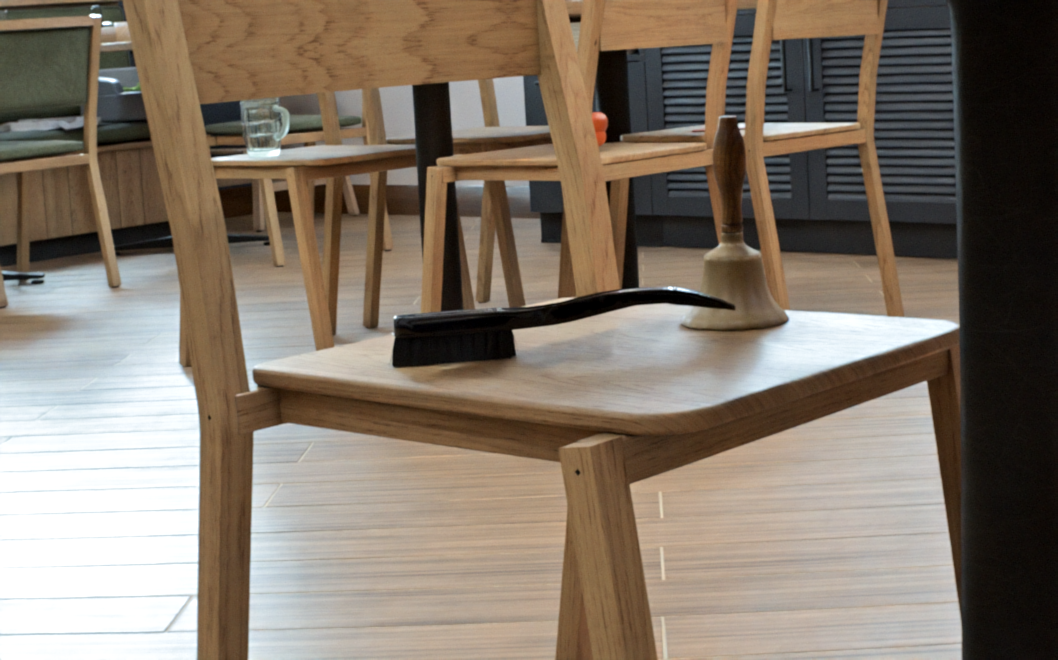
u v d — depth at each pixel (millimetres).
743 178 1431
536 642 2150
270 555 2583
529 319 1348
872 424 3192
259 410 1361
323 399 1341
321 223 7374
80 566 2574
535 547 2553
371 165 3998
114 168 6781
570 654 1732
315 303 3848
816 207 5483
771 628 2147
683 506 2725
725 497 2762
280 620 2284
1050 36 1105
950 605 2184
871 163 4105
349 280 5547
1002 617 1160
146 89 1338
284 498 2909
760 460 2981
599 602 1119
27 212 5953
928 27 5153
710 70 3655
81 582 2490
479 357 1344
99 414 3676
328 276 4450
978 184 1130
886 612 2176
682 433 1134
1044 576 1150
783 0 3760
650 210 5882
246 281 5668
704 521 2635
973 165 1130
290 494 2933
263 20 1427
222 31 1392
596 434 1175
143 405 3747
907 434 3100
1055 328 1129
